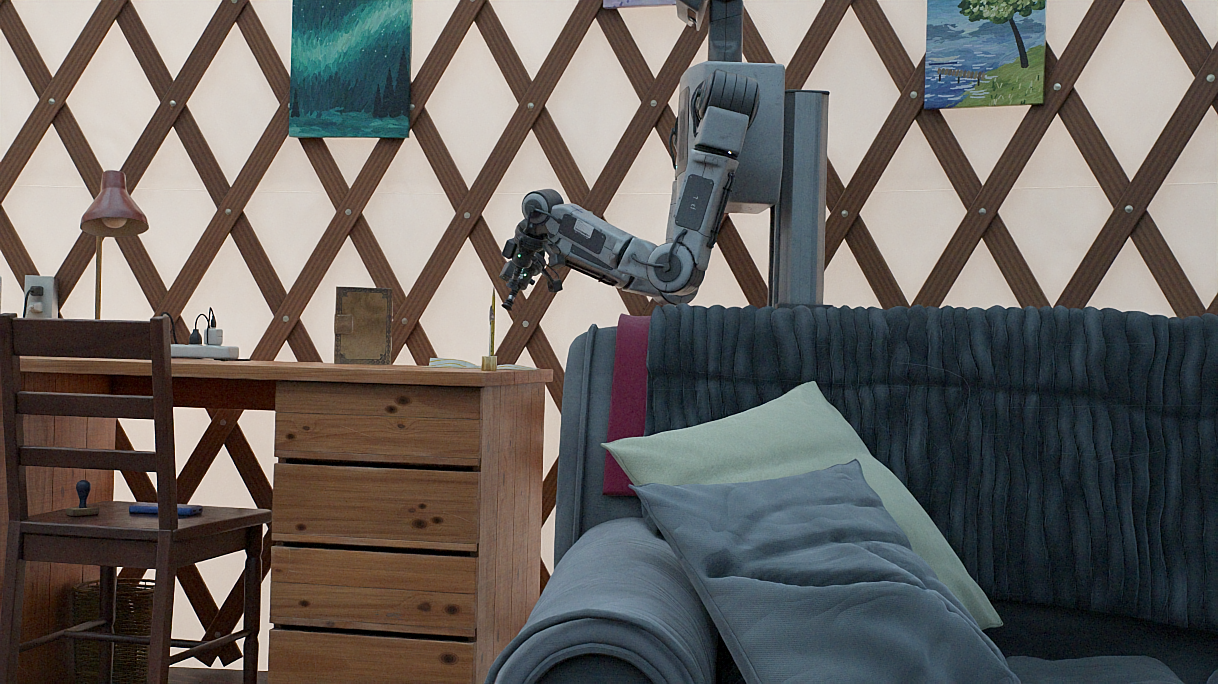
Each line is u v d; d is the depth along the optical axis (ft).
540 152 11.626
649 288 10.274
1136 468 6.534
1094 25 10.015
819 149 9.564
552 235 10.040
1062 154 10.227
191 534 9.480
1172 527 6.499
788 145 9.585
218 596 11.994
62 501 11.074
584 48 11.549
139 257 11.964
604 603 5.030
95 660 10.956
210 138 12.044
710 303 11.222
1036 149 10.308
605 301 11.466
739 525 5.132
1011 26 10.213
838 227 10.763
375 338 11.176
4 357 9.416
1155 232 9.830
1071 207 10.185
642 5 11.229
